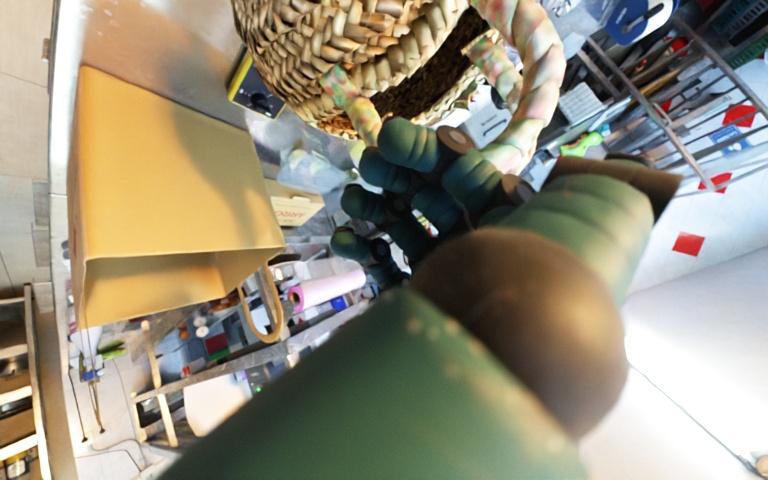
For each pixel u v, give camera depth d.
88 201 0.152
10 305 1.291
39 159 0.792
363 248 0.086
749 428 0.575
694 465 0.613
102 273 0.285
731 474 0.547
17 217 0.944
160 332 1.159
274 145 0.418
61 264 0.410
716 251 1.484
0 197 0.828
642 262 1.717
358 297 4.302
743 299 1.081
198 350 2.448
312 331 0.569
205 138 0.278
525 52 0.085
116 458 1.330
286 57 0.123
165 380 1.763
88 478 1.193
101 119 0.181
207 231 0.228
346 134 0.194
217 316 1.211
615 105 1.280
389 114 0.179
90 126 0.172
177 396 1.593
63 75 0.185
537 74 0.080
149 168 0.202
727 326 0.996
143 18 0.181
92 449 1.256
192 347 2.325
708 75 1.466
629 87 1.261
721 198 1.464
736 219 1.425
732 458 0.576
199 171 0.250
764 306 0.971
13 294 1.394
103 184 0.164
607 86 1.298
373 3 0.092
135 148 0.198
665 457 0.675
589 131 1.573
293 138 0.425
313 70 0.118
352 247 0.083
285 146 0.435
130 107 0.210
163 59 0.217
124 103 0.206
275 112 0.328
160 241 0.185
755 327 0.906
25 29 0.504
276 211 0.554
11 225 0.961
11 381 1.302
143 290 0.318
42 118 0.689
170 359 1.863
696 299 1.285
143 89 0.229
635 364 1.071
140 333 1.208
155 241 0.182
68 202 0.270
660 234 1.655
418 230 0.085
